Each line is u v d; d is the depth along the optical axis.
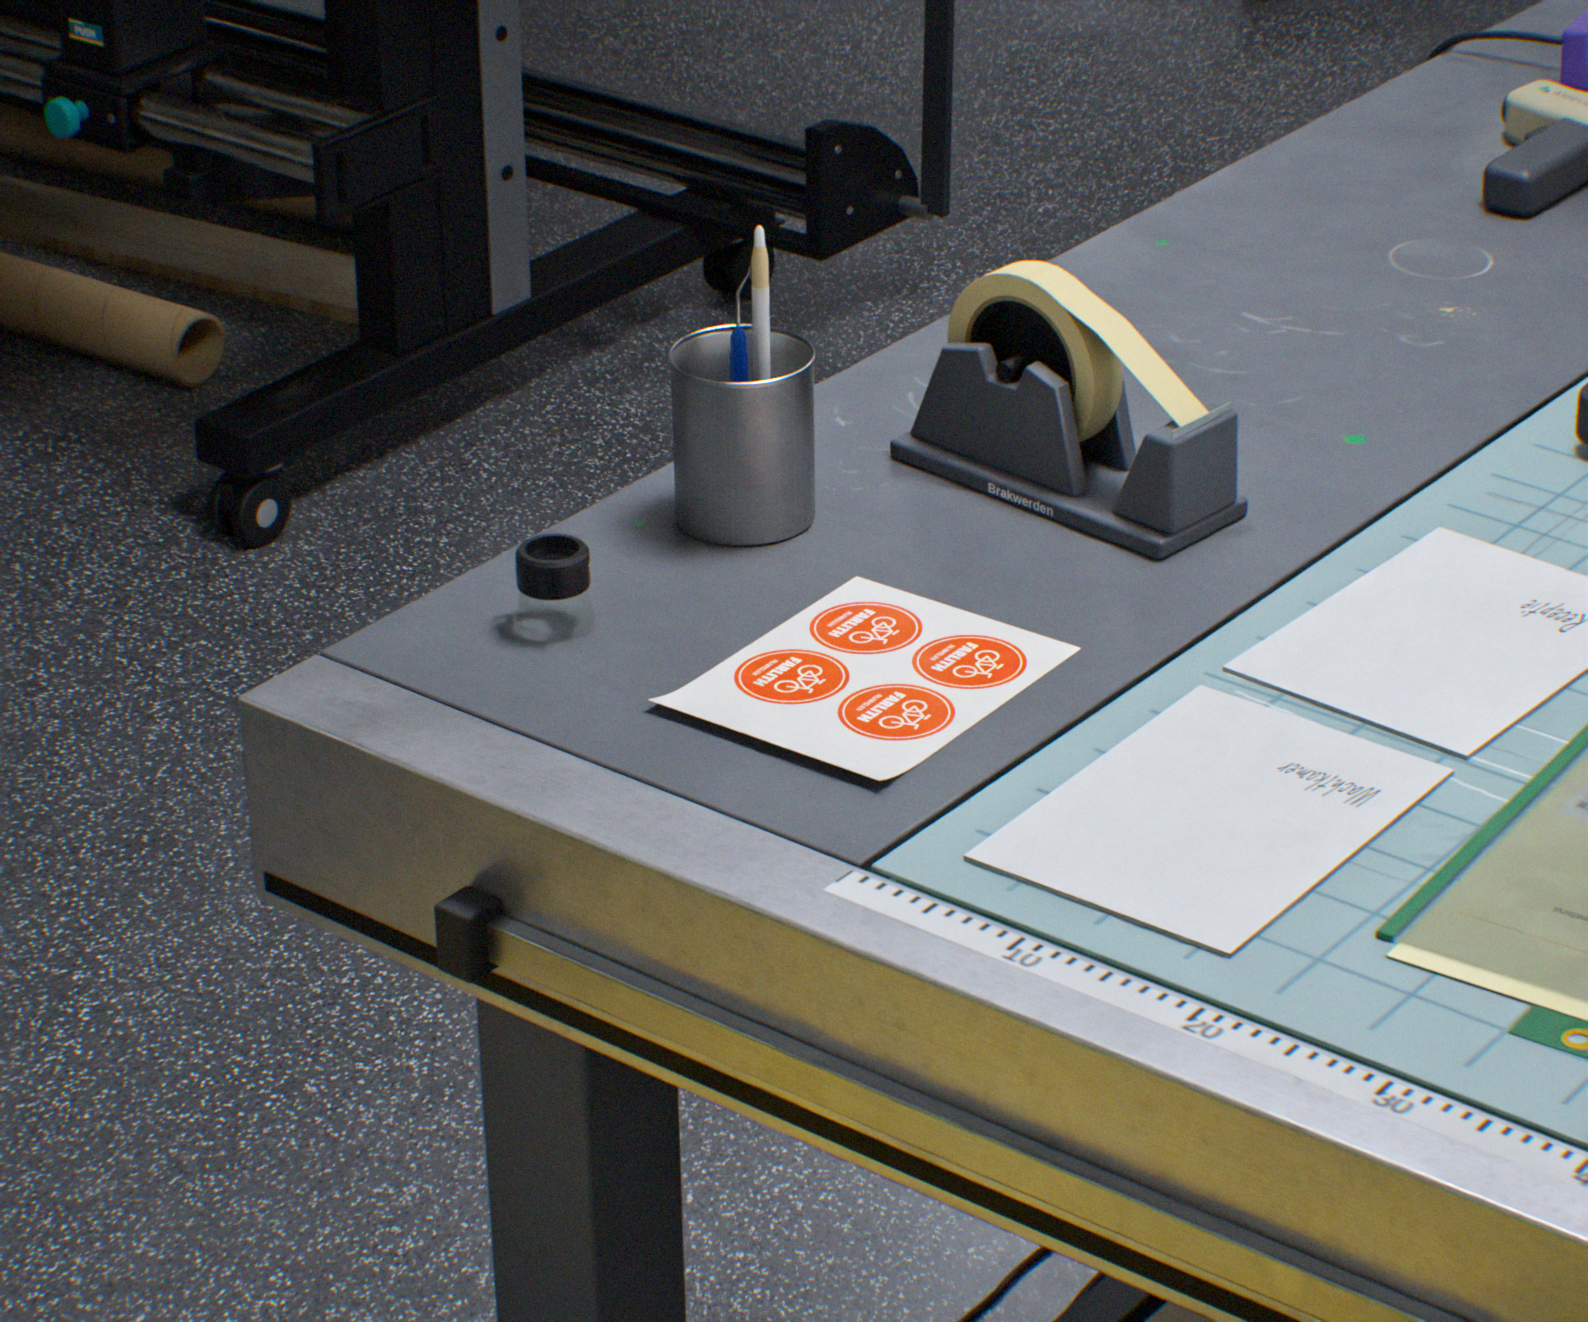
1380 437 2.375
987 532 2.271
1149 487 2.234
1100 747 2.057
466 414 4.556
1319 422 2.394
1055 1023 1.836
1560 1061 1.802
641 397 4.589
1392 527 2.271
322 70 4.993
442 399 4.592
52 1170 3.284
